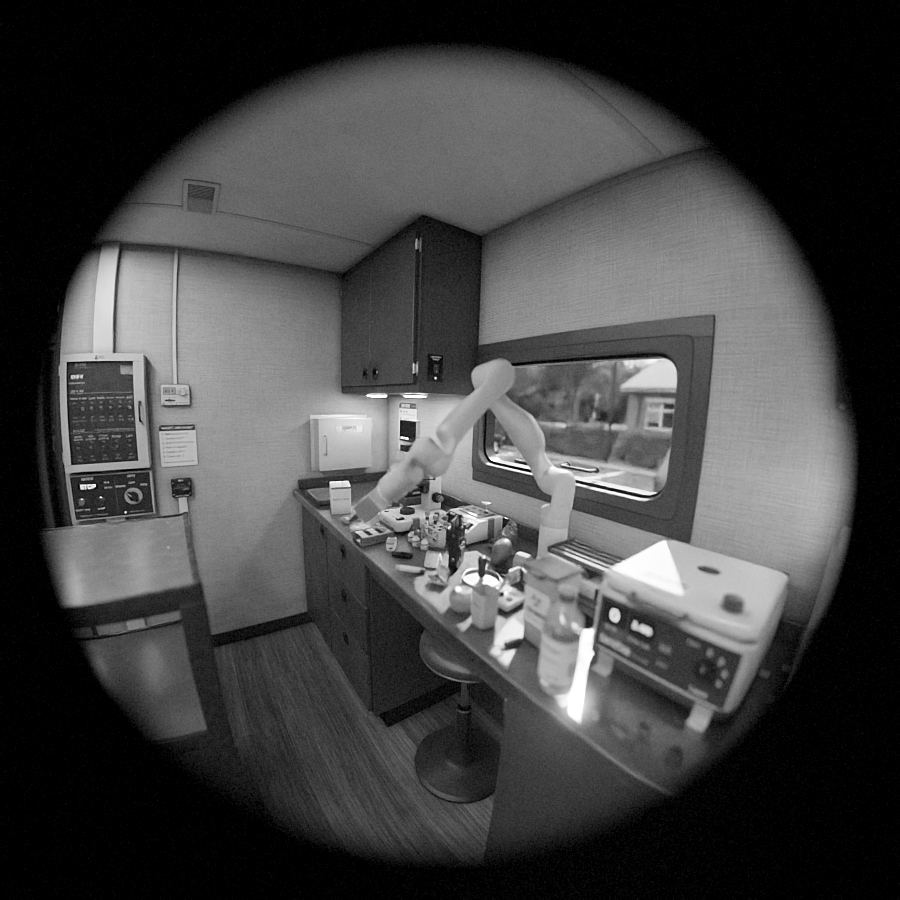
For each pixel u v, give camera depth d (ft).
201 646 2.282
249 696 5.244
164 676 2.854
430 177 3.623
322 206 4.227
